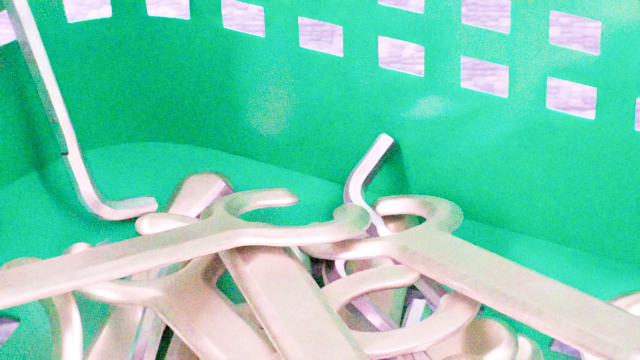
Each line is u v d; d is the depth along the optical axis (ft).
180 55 2.034
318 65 1.954
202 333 1.713
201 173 2.052
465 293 1.662
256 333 1.708
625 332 1.476
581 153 1.861
